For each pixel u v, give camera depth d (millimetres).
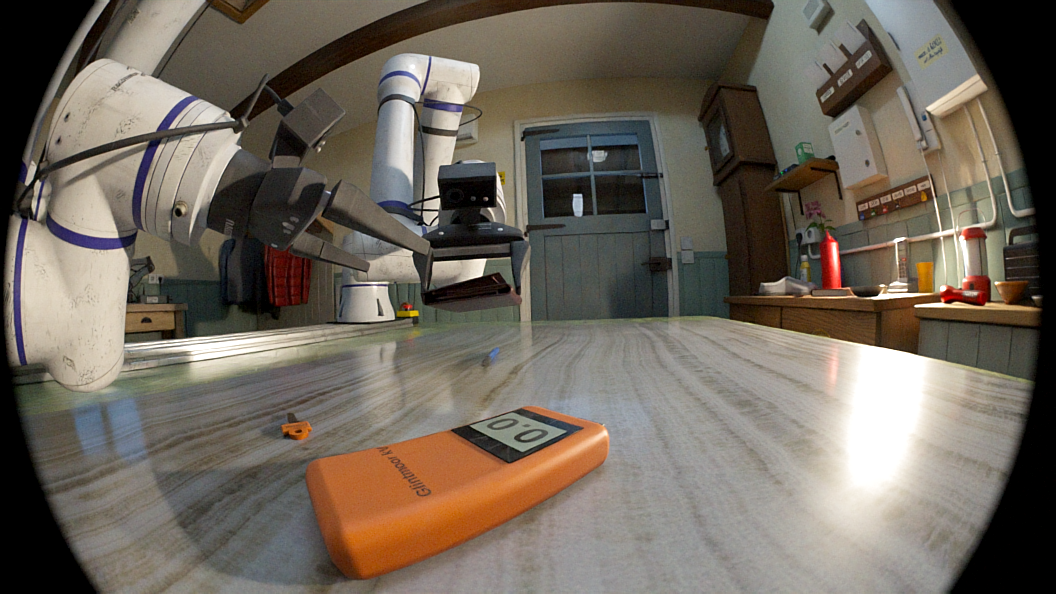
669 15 1243
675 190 1889
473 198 353
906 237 503
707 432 180
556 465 128
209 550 53
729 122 1374
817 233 1039
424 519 86
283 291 2080
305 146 177
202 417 167
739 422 184
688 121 1854
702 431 183
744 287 1487
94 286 70
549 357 495
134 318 1028
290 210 151
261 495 102
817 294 703
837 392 184
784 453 128
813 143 958
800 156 944
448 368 430
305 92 1728
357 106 2099
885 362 210
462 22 1263
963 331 170
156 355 276
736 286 1591
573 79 2015
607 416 234
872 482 69
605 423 220
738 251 1537
